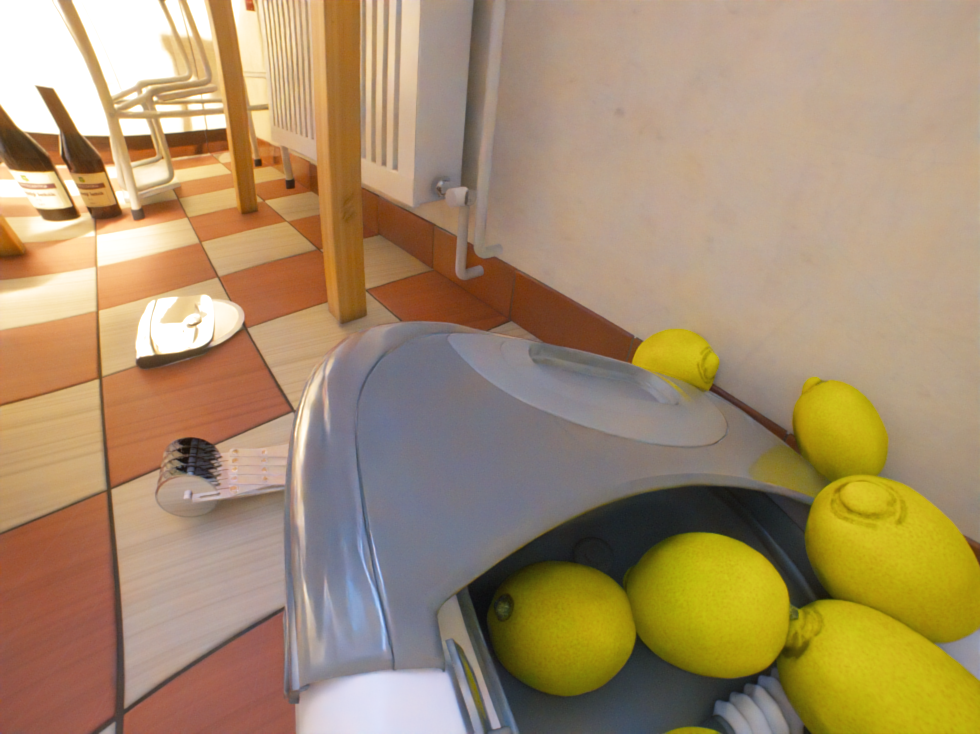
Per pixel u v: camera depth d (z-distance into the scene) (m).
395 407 0.173
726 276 0.406
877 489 0.201
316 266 0.765
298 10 0.686
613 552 0.317
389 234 0.871
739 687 0.236
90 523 0.324
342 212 0.538
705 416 0.309
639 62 0.396
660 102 0.396
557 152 0.515
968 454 0.293
